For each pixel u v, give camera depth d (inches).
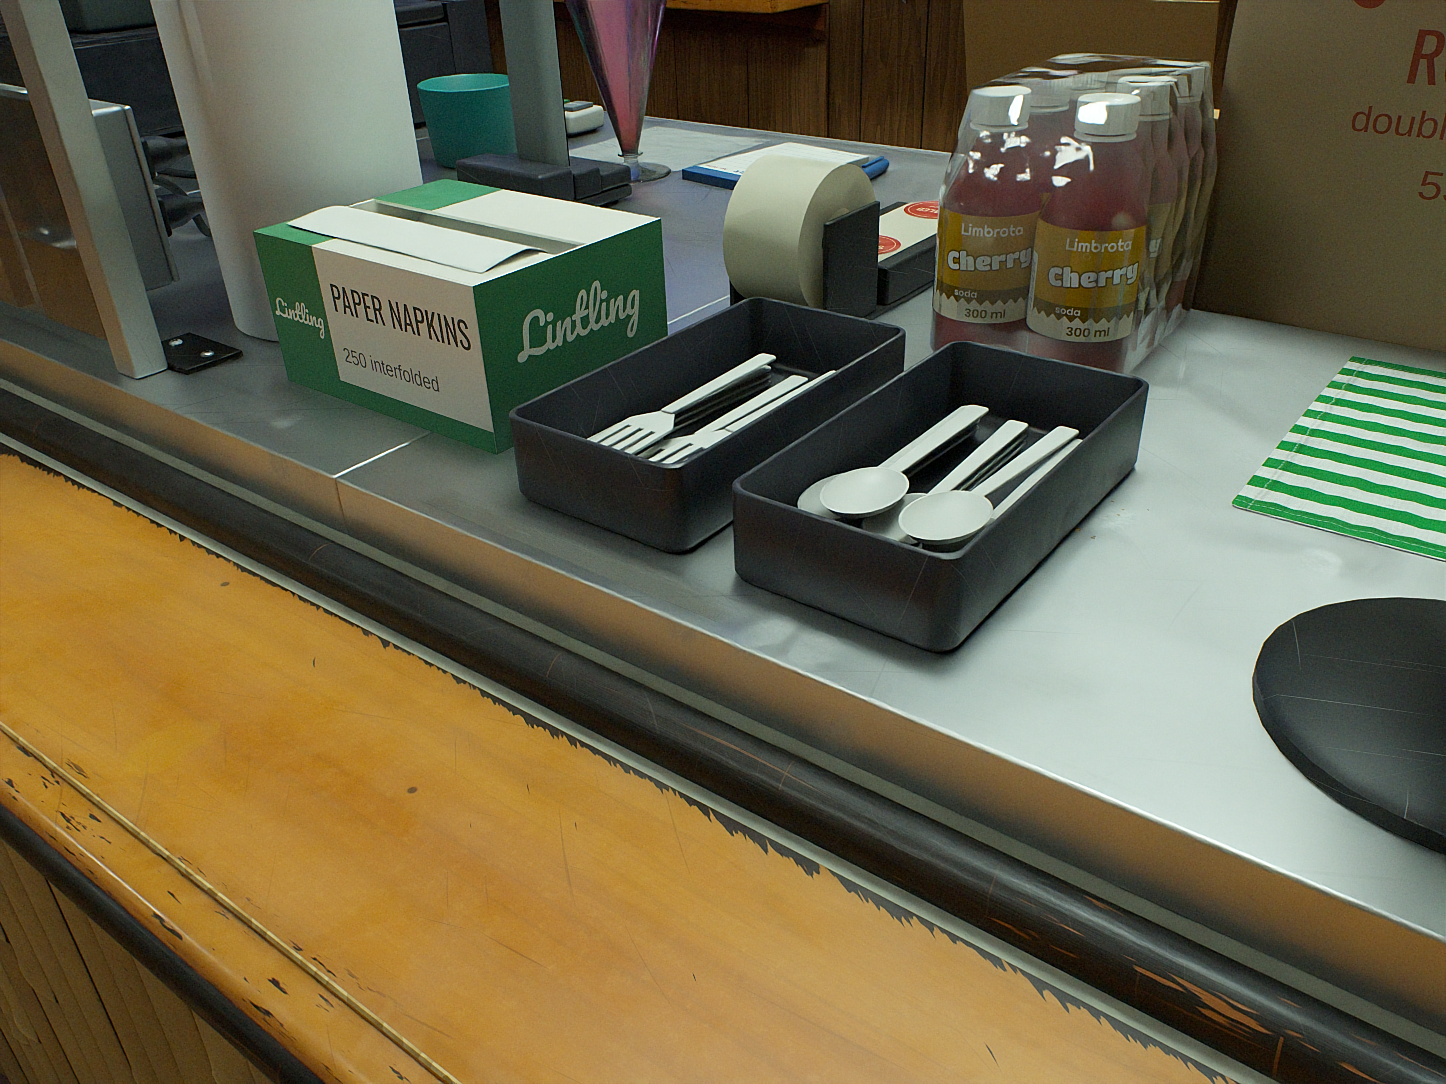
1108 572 19.31
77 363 29.03
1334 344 27.56
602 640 19.97
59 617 23.09
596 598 19.56
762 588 19.08
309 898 16.59
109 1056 32.25
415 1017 14.83
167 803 18.38
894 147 47.10
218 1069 24.94
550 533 21.00
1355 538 20.00
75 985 30.88
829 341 25.74
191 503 25.56
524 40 37.95
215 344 29.47
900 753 16.67
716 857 17.01
